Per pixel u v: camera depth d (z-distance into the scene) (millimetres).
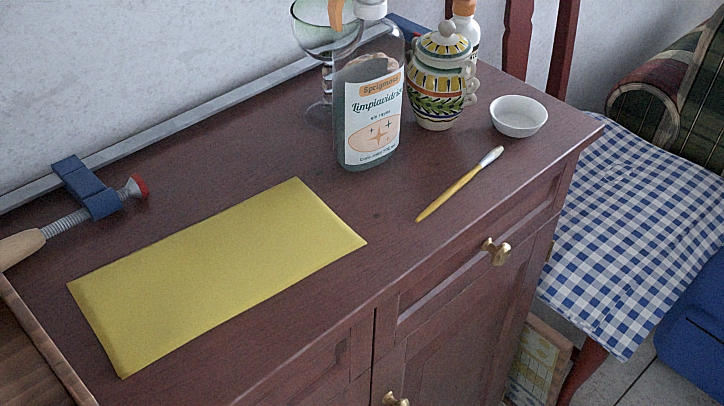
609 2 1663
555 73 1453
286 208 733
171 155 803
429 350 904
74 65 742
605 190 1290
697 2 2143
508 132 831
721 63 1324
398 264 680
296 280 660
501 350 1164
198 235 703
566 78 1467
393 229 716
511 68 1301
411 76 798
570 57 1436
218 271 665
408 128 850
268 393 631
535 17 1434
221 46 874
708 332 1423
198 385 574
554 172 867
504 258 808
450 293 833
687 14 2136
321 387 712
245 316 629
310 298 646
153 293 644
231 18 861
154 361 591
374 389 823
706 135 1422
